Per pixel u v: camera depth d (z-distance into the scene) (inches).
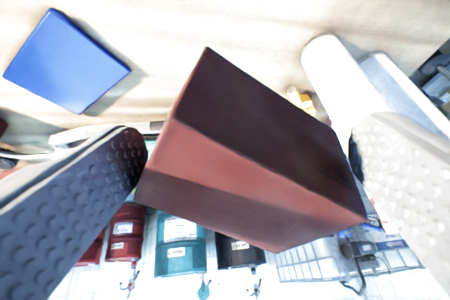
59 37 9.08
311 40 10.77
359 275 63.85
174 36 9.90
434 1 9.95
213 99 2.44
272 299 98.16
